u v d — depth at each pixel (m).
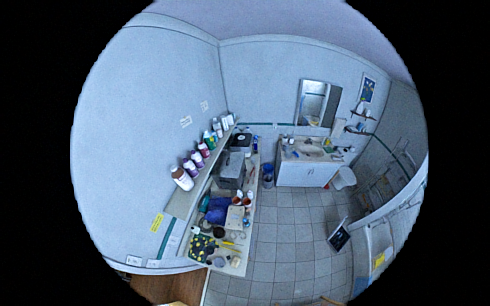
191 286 0.604
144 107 0.351
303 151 1.626
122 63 0.138
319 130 1.518
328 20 0.238
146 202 0.369
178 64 0.489
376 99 0.852
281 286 0.662
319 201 1.596
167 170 0.544
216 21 0.412
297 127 1.560
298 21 0.392
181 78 0.559
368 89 0.822
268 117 1.529
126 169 0.281
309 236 1.174
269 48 0.886
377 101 0.862
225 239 0.653
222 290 0.638
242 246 0.610
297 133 1.633
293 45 0.806
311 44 0.734
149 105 0.378
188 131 0.733
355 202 1.378
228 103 1.457
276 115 1.487
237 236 0.672
